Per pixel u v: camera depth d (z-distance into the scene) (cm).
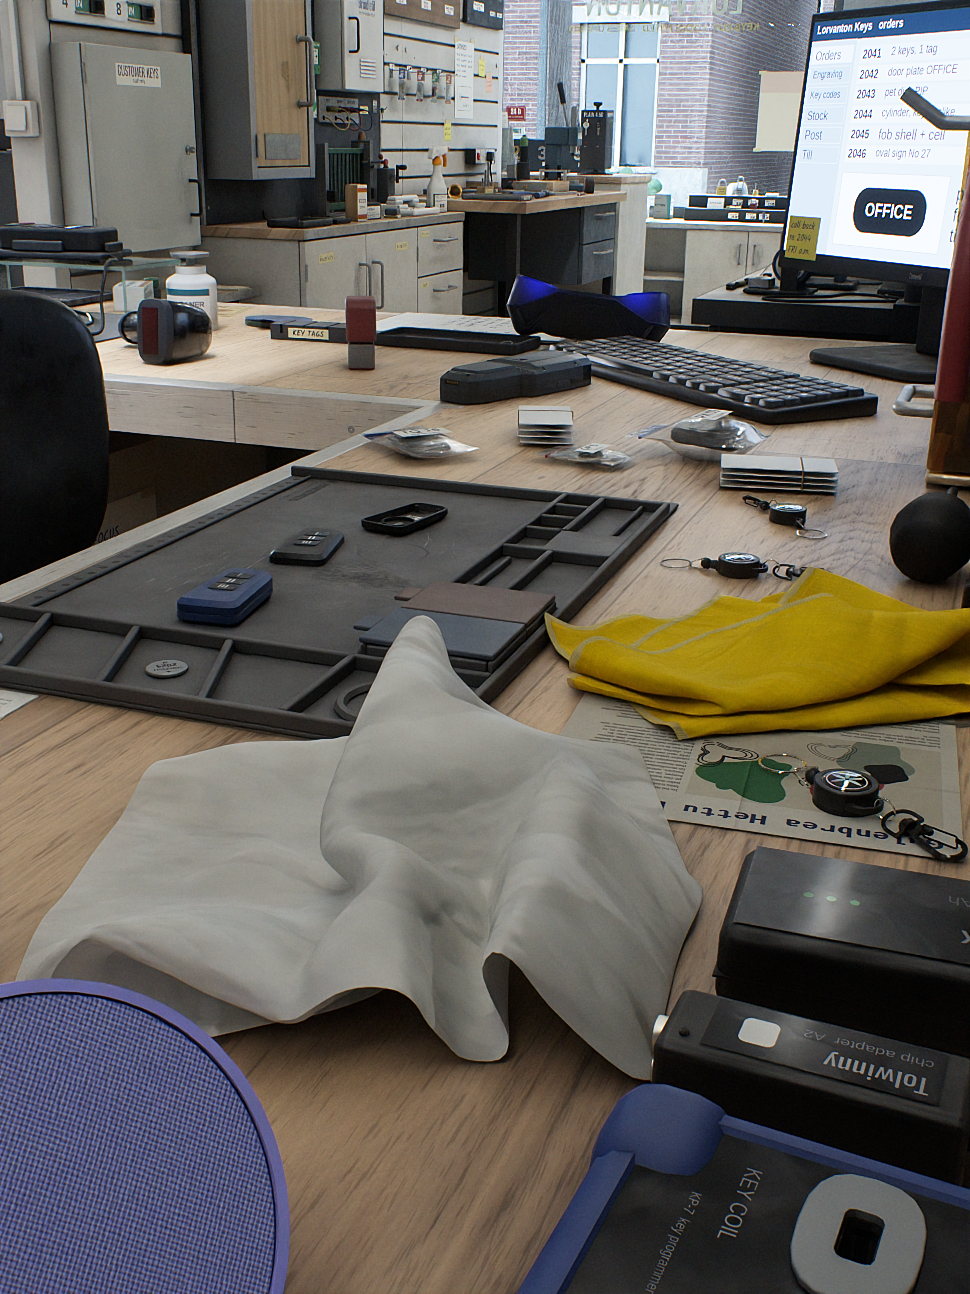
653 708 63.9
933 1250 27.8
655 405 138.9
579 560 85.1
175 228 380.3
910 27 157.8
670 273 812.6
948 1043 39.8
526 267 588.1
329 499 99.8
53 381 112.3
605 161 645.0
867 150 165.2
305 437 142.6
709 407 137.3
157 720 62.4
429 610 71.9
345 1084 38.6
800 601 73.6
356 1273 32.2
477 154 592.5
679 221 791.3
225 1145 28.0
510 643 68.2
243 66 388.1
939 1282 27.0
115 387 148.9
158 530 92.4
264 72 396.7
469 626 69.5
